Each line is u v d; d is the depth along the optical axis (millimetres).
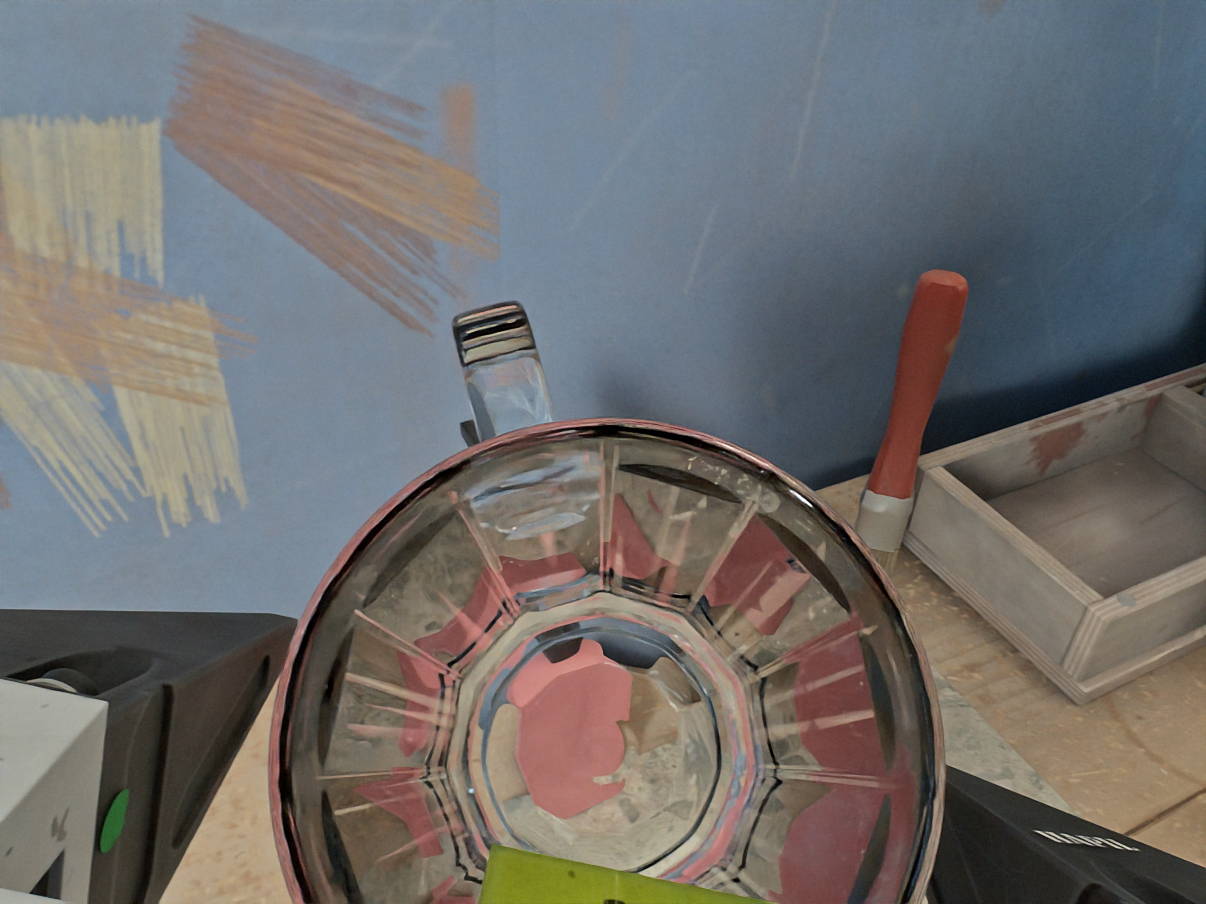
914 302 459
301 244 446
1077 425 623
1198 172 719
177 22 377
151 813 99
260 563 531
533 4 434
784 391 646
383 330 488
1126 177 685
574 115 472
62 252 400
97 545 482
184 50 383
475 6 423
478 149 459
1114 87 630
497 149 463
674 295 560
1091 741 497
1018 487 632
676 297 561
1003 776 478
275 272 447
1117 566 580
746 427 648
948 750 489
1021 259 682
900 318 658
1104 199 687
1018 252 676
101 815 83
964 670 530
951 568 574
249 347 461
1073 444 633
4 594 473
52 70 367
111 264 414
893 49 535
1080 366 788
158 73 383
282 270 448
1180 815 465
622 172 501
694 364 596
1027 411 789
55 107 374
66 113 376
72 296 414
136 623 117
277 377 476
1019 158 626
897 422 494
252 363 466
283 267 448
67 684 86
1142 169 688
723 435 642
